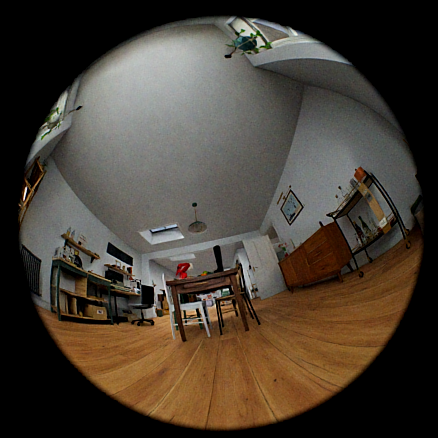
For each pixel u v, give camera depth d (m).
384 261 0.339
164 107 0.969
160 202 2.316
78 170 0.954
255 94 1.014
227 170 2.109
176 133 1.340
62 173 0.706
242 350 0.550
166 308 3.978
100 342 0.321
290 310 1.092
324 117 0.839
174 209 2.597
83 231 1.447
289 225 2.590
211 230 3.715
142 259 3.857
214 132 1.470
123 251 2.894
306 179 1.745
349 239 1.051
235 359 0.442
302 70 0.324
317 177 1.480
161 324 1.789
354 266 0.922
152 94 0.750
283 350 0.382
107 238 2.280
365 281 0.445
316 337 0.335
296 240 2.399
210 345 0.740
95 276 1.176
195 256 4.955
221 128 1.436
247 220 3.735
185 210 2.718
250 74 0.734
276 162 2.134
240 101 1.107
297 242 2.371
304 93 0.856
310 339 0.353
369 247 0.693
